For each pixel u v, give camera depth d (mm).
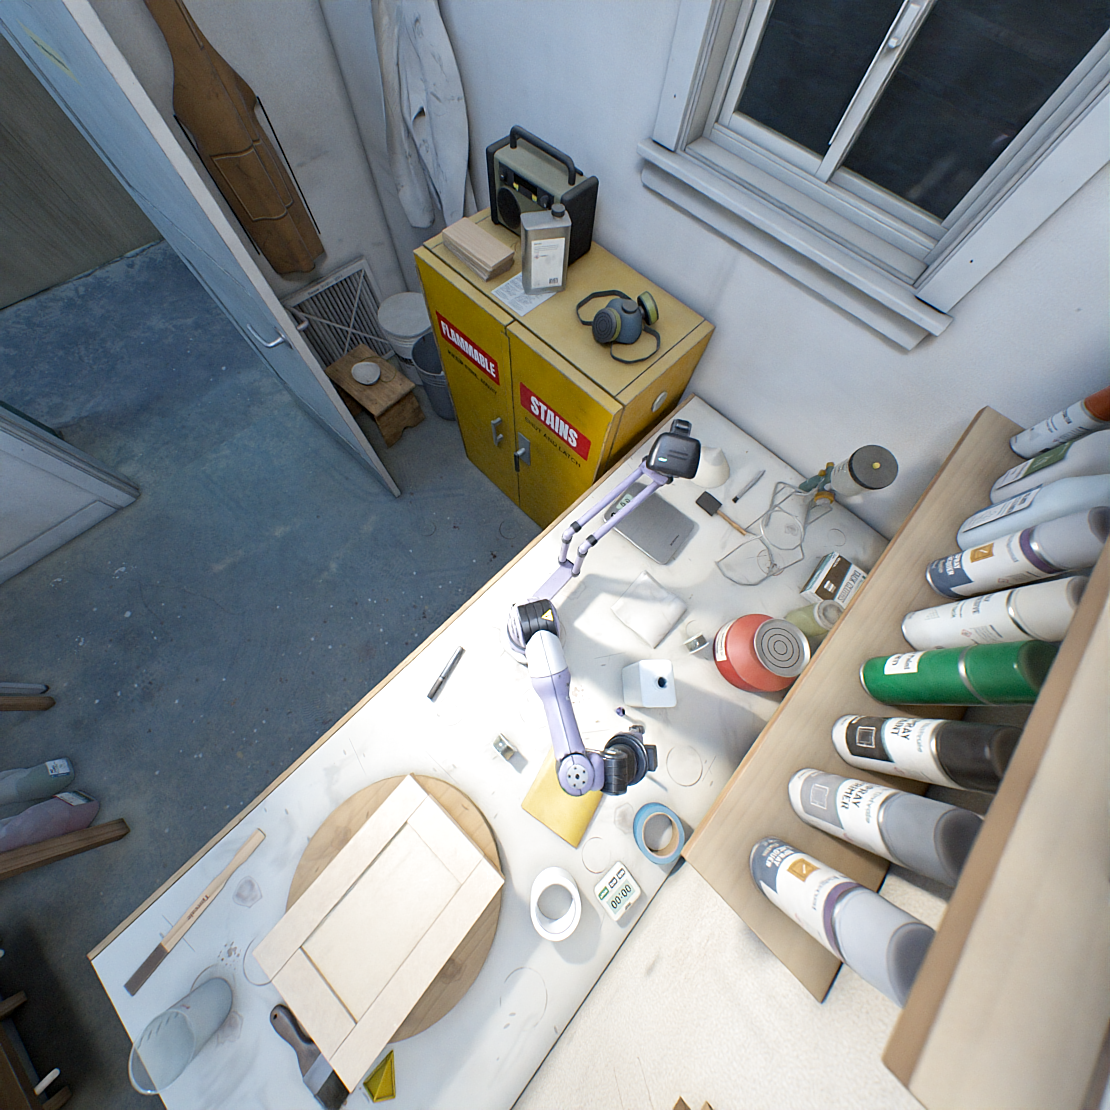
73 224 2372
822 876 392
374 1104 707
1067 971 217
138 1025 726
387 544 2001
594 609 1046
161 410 2204
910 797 377
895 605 617
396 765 895
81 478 1778
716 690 991
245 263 972
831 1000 442
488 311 1082
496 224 1204
